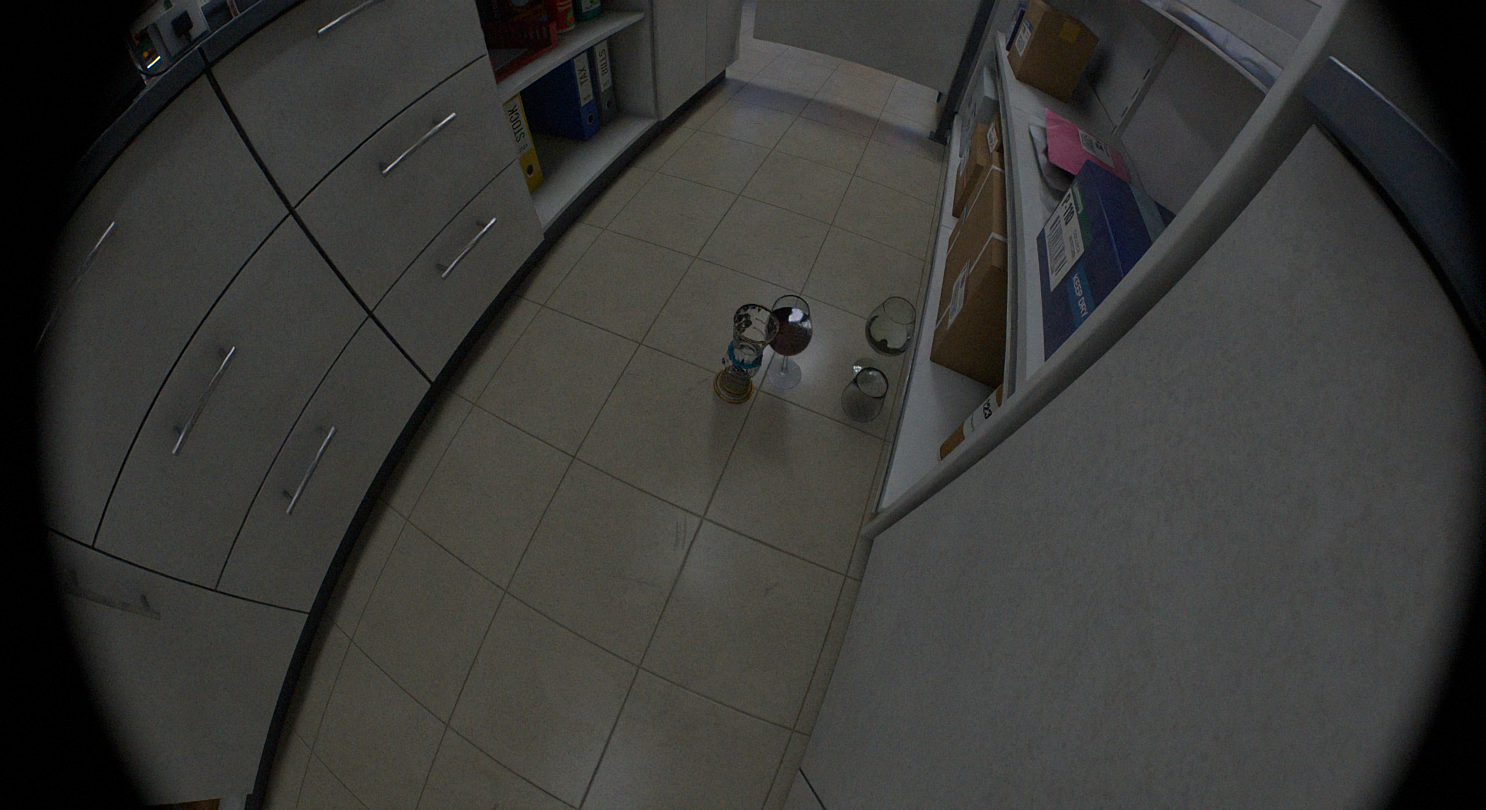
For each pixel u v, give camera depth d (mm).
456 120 605
